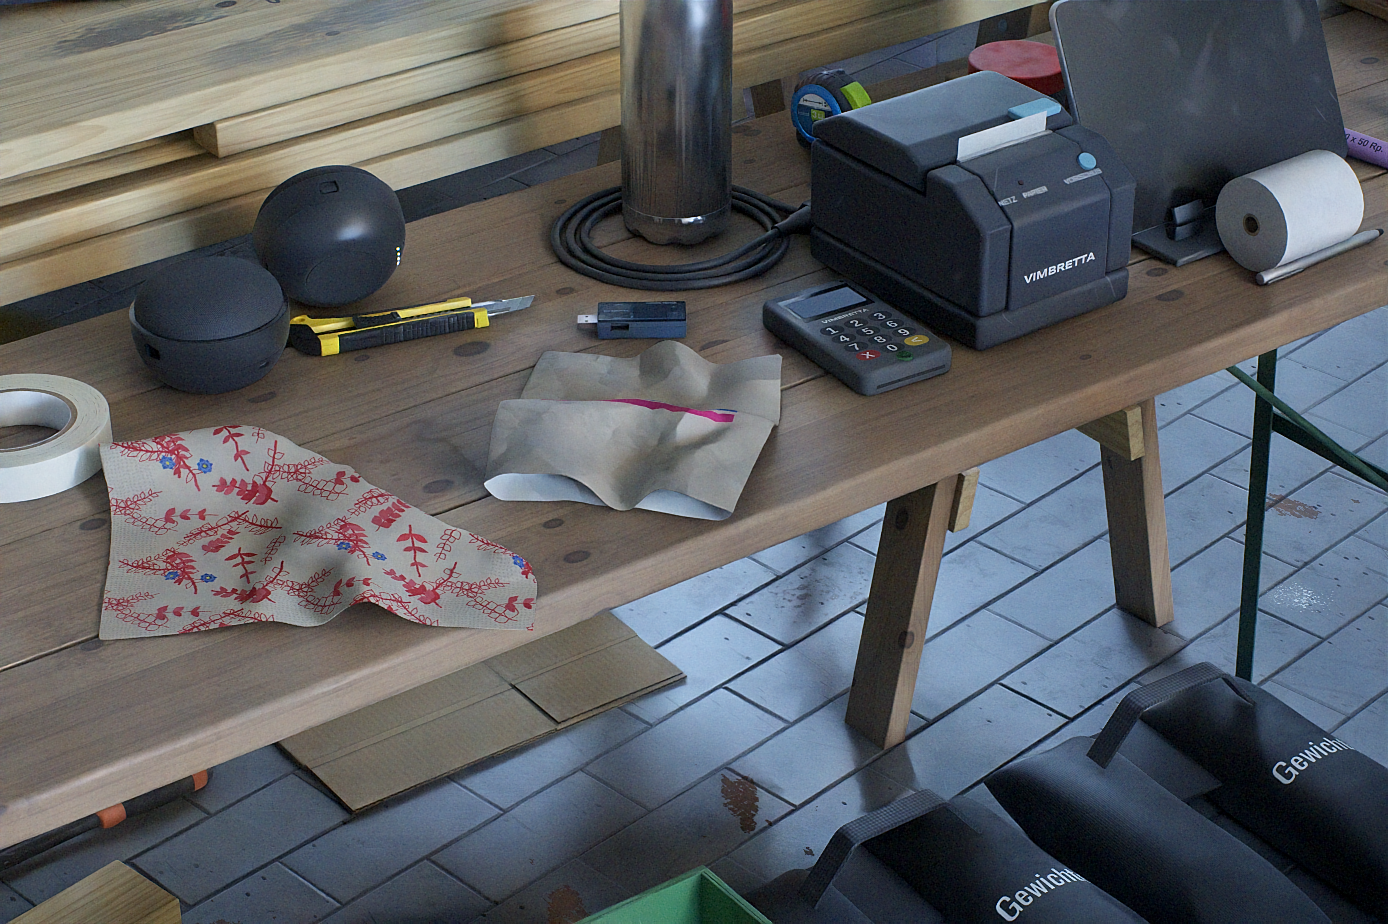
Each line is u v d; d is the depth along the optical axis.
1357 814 2.685
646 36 2.069
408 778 2.874
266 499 1.821
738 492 1.822
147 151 2.171
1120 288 2.052
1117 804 2.688
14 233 2.064
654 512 1.825
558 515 1.822
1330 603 3.150
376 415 1.935
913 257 2.020
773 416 1.927
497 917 2.700
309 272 2.018
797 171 2.267
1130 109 2.113
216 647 1.697
